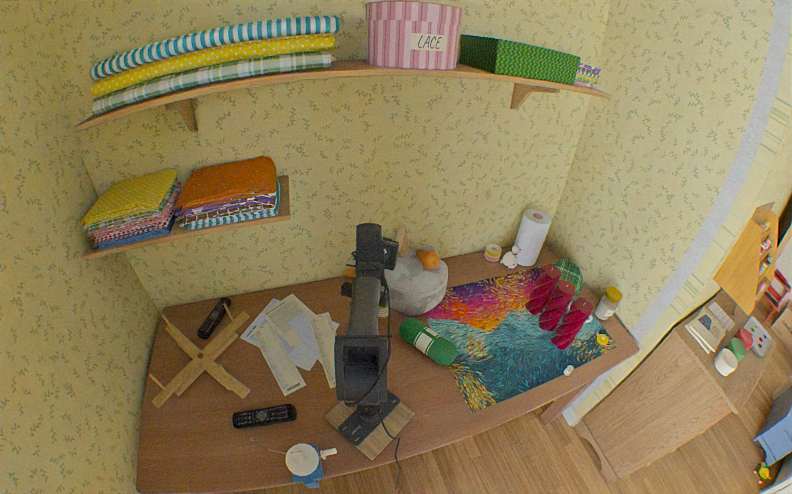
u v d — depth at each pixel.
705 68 0.576
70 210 0.584
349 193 1.060
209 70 0.515
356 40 0.749
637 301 1.049
